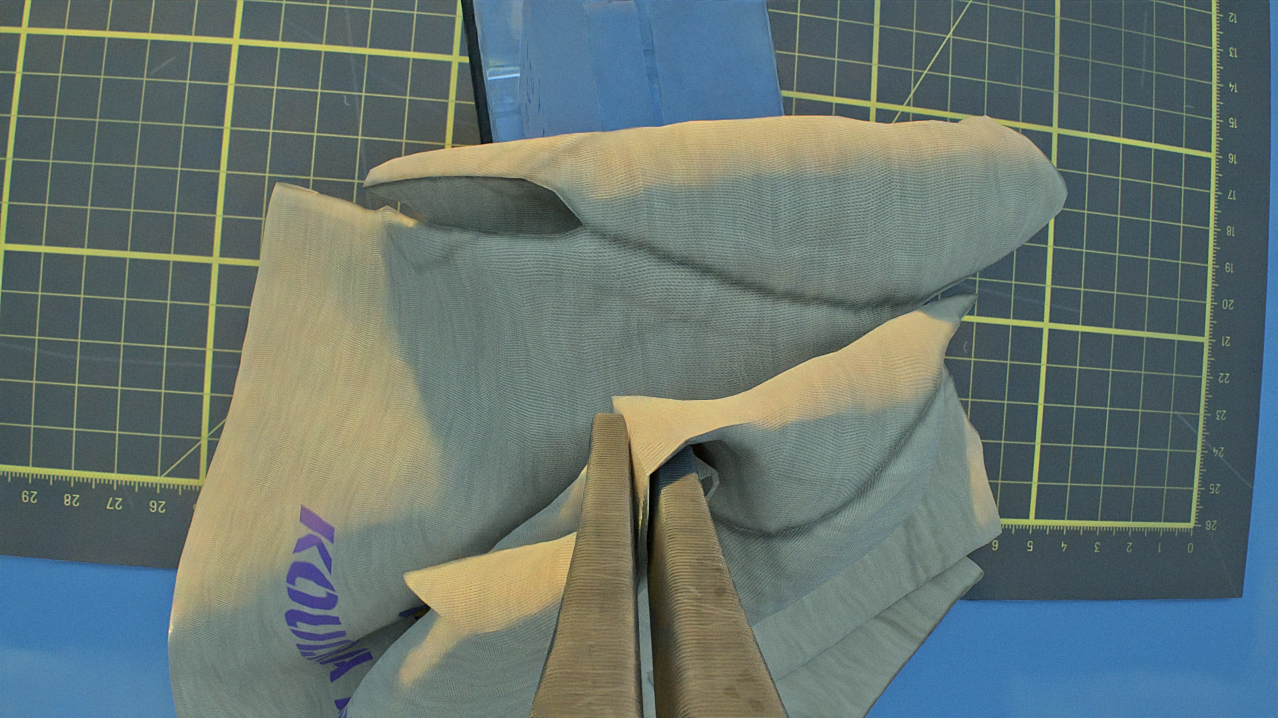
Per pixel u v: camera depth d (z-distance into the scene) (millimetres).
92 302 195
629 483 84
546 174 114
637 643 66
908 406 104
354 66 202
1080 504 226
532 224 124
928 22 219
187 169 198
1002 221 127
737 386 126
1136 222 228
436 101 204
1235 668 237
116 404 196
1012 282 223
